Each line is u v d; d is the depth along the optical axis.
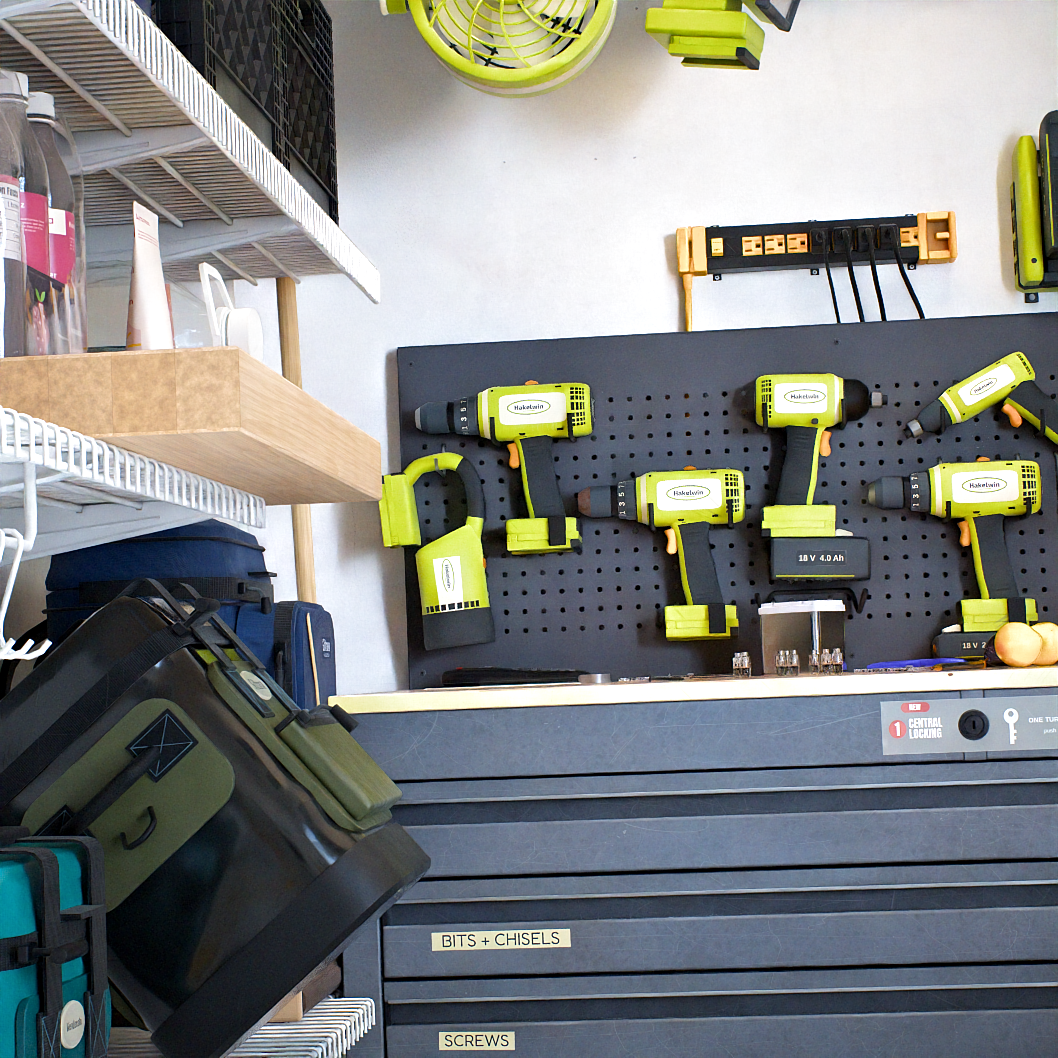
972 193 2.997
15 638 2.503
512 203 3.055
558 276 3.043
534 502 2.927
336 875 1.839
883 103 3.015
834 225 2.972
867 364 2.954
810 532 2.869
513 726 2.383
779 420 2.889
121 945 1.855
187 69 1.715
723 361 2.973
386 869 1.865
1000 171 2.995
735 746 2.360
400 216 3.069
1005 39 3.005
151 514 1.878
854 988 2.334
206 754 1.851
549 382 2.993
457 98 3.071
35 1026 1.547
